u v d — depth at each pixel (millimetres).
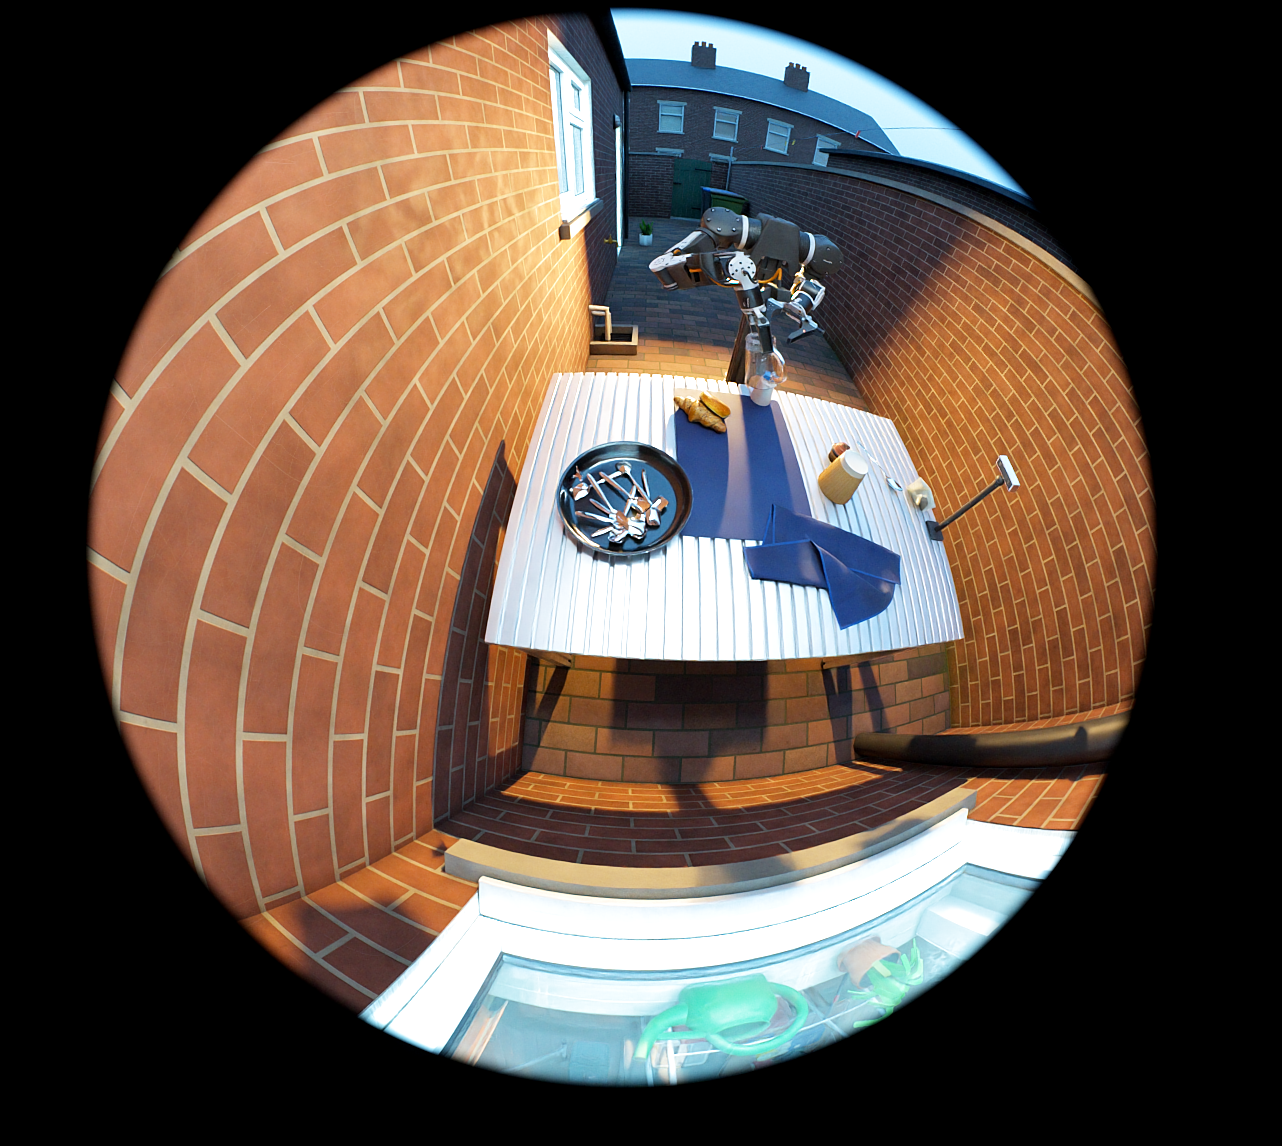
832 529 641
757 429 780
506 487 915
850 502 689
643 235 3460
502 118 279
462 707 656
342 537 324
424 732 489
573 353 1590
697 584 619
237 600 160
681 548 651
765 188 2616
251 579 180
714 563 635
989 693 785
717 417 746
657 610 586
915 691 1103
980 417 910
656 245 3661
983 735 435
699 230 540
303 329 187
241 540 167
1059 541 486
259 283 102
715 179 3998
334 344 243
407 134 133
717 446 750
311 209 104
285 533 228
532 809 682
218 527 138
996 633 828
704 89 3296
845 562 619
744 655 547
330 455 286
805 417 820
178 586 90
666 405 814
